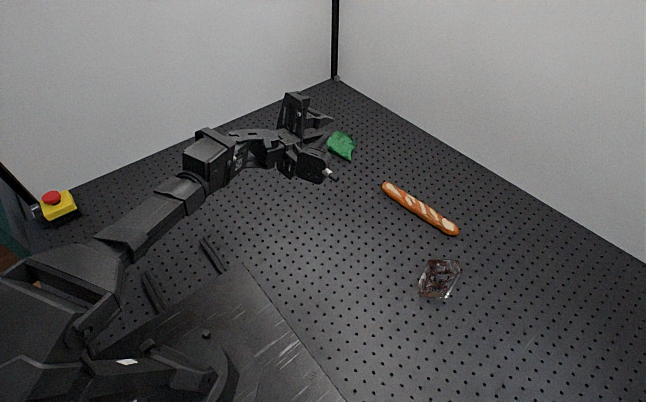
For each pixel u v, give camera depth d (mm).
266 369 646
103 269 302
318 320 736
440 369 671
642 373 666
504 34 833
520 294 779
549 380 657
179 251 855
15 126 827
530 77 833
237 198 975
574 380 657
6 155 849
